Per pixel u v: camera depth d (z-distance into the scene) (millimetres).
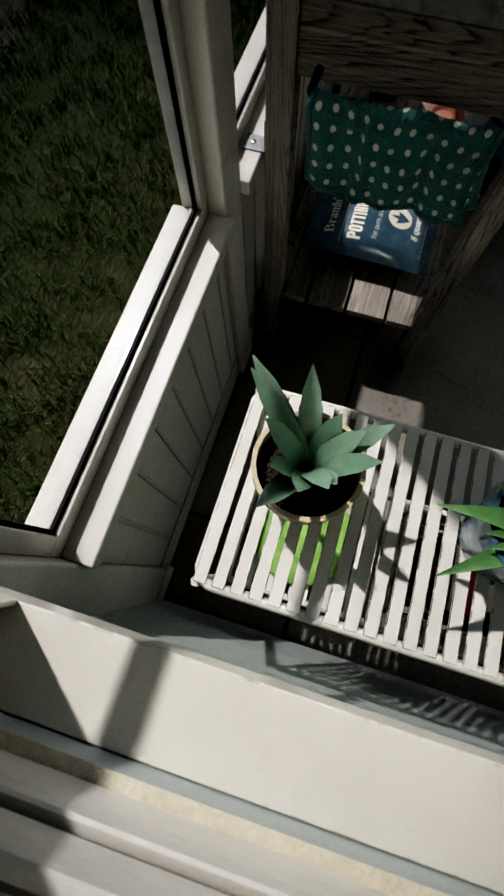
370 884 266
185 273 732
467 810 294
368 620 534
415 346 1231
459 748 309
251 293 1231
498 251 1499
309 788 297
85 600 644
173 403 828
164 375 676
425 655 523
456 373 1362
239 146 816
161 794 280
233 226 772
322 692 665
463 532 544
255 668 701
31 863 211
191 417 985
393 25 580
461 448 599
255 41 902
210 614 1153
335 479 422
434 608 538
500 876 283
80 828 243
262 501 417
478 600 541
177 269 703
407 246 1132
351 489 496
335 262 1221
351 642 1133
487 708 1045
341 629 532
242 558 556
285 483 455
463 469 590
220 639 849
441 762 302
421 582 547
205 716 310
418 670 1113
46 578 507
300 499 489
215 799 288
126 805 268
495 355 1380
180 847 246
